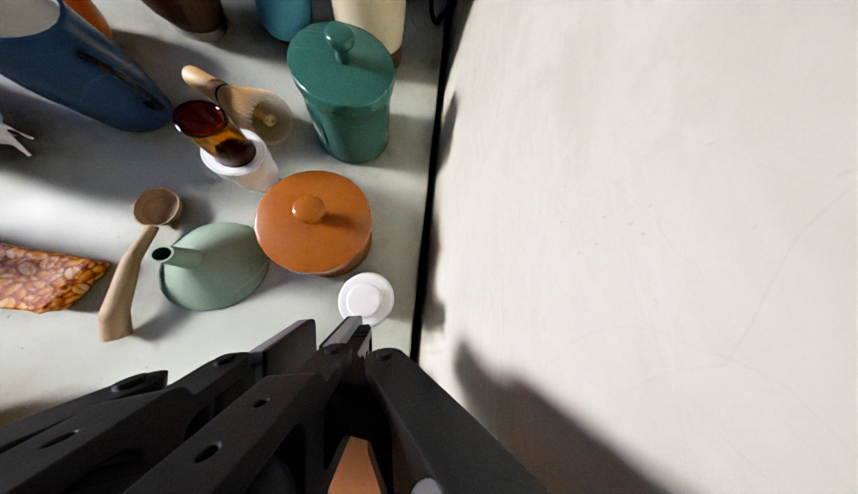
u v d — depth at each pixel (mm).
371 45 225
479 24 222
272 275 248
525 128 109
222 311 233
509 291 101
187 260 197
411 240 283
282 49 326
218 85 262
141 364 215
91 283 223
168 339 222
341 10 276
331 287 254
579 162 74
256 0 287
